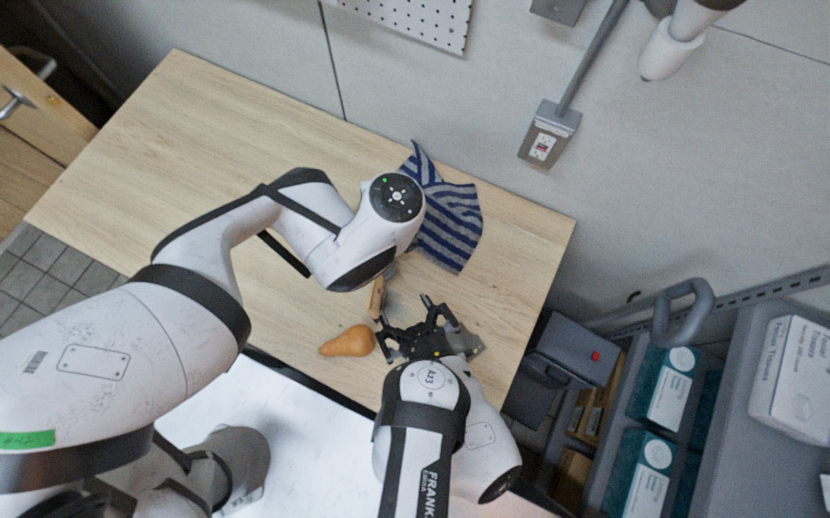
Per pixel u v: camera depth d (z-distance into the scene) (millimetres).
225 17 905
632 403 1144
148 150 1005
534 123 685
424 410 394
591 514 1079
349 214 511
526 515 837
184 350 300
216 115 1038
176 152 1003
